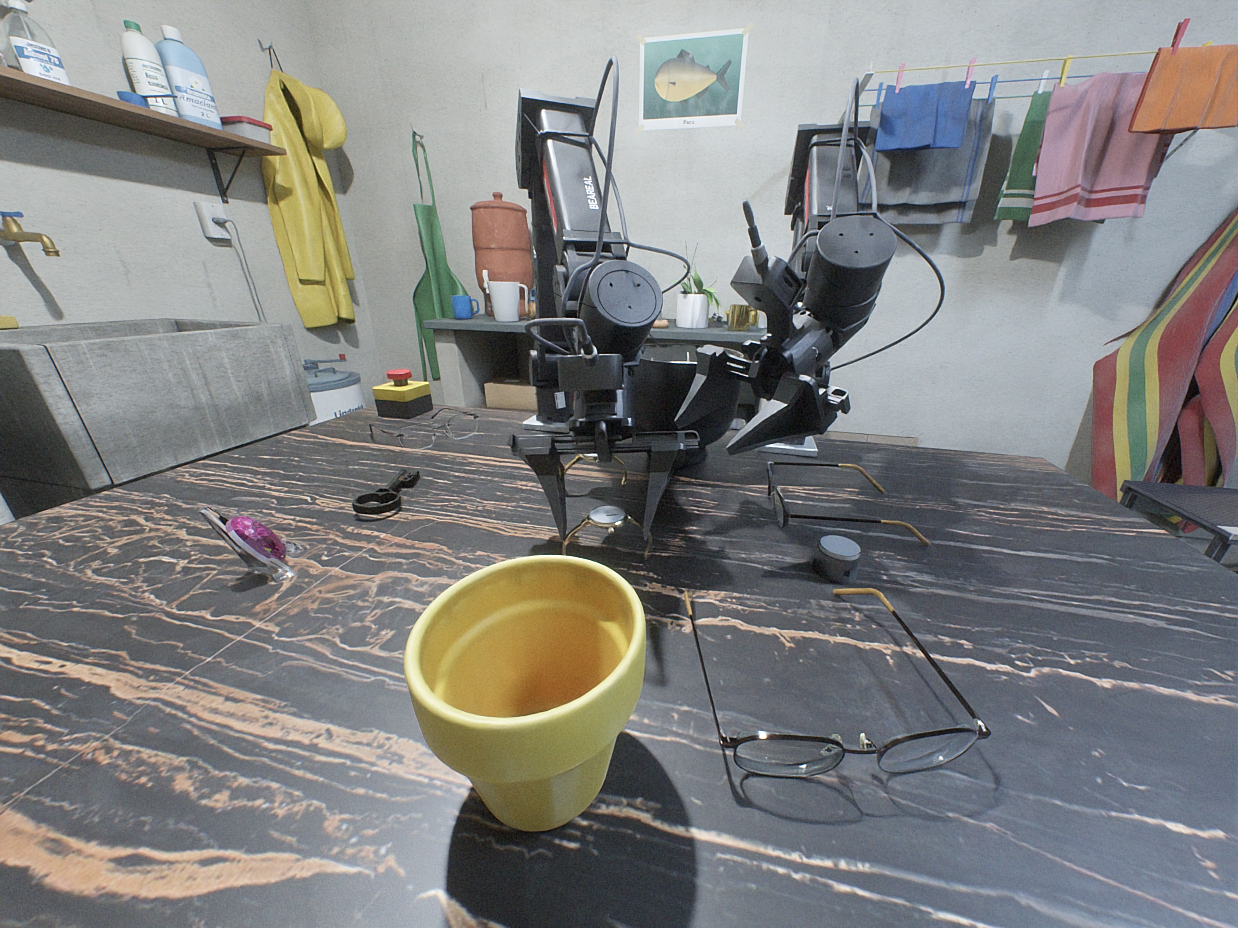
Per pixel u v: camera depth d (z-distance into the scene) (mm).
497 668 238
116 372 1078
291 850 195
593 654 242
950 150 1534
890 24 1559
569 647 249
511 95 1905
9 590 351
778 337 402
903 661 300
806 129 551
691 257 1985
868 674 289
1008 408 1926
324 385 1759
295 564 389
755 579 380
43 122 1278
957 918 178
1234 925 178
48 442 1027
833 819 210
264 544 363
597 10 1730
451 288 2281
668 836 203
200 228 1667
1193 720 262
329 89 2064
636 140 1864
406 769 228
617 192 442
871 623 333
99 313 1429
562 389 317
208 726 248
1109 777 231
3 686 270
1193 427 1674
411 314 2404
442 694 193
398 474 539
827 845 200
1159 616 346
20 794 214
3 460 1096
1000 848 201
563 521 381
